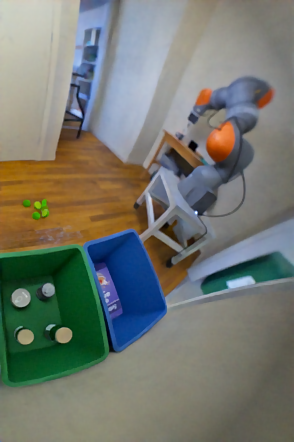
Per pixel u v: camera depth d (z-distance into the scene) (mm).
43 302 593
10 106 907
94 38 1084
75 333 405
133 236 489
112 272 604
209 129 401
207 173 285
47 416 88
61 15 386
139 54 600
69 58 633
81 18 1188
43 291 532
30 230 849
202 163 446
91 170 1238
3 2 337
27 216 912
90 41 1213
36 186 1081
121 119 1258
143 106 884
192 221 367
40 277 672
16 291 541
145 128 1009
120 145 1393
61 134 1722
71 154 1401
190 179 399
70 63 662
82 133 1815
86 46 1358
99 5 713
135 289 438
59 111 957
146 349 160
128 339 243
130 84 917
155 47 413
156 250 698
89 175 1188
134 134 1136
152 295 339
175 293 462
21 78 756
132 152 1266
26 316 556
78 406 92
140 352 164
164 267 605
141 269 427
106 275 580
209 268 342
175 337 123
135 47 589
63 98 875
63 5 327
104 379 140
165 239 542
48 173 1183
